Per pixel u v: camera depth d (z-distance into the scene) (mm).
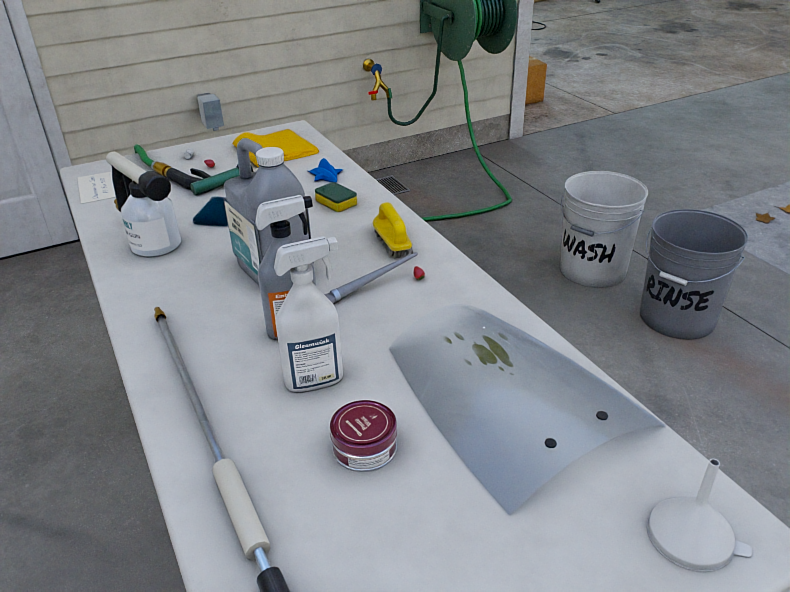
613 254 2626
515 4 3064
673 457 1037
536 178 3538
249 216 1336
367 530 942
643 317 2529
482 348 1178
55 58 2710
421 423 1105
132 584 1702
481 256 2927
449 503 976
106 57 2791
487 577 881
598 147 3846
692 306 2355
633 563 893
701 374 2291
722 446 2031
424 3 3288
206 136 3147
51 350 2463
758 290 2681
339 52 3241
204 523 957
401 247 1491
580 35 5764
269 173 1290
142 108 2953
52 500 1918
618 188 2744
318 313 1096
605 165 3650
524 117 4246
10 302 2715
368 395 1161
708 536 879
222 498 991
